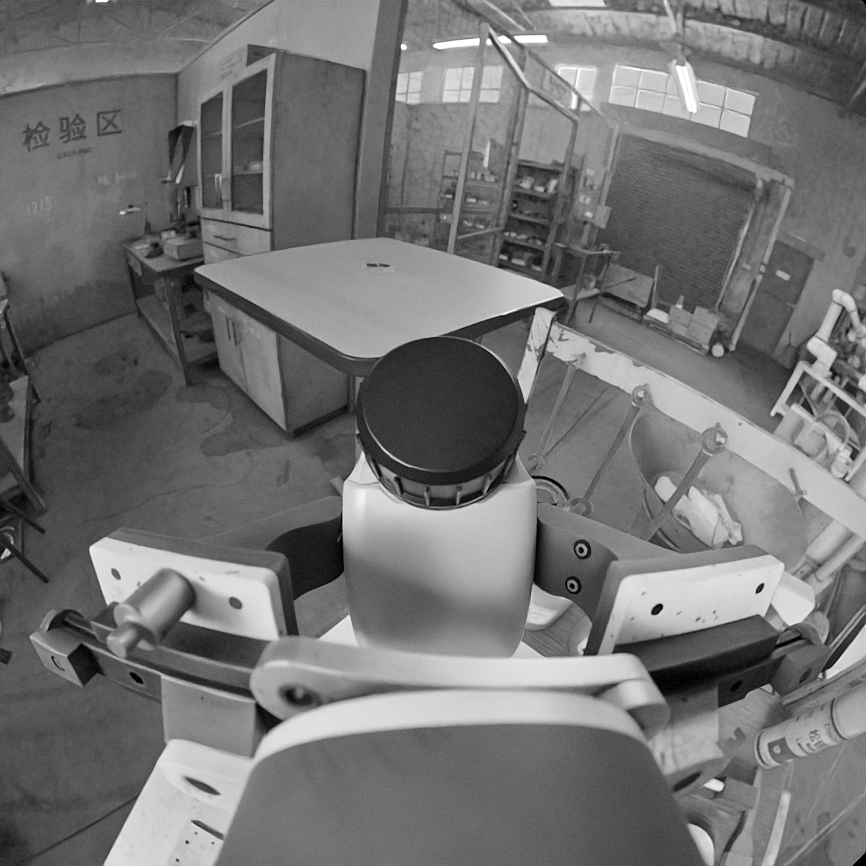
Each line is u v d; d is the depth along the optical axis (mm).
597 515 1713
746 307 4025
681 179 4849
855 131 2241
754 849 164
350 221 1471
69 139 1698
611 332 3996
